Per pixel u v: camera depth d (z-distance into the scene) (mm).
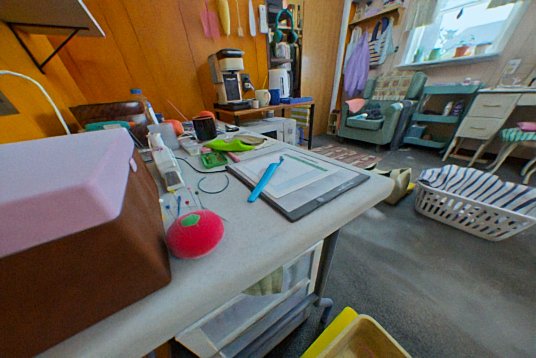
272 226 222
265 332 376
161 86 971
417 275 839
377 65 2435
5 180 107
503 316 677
